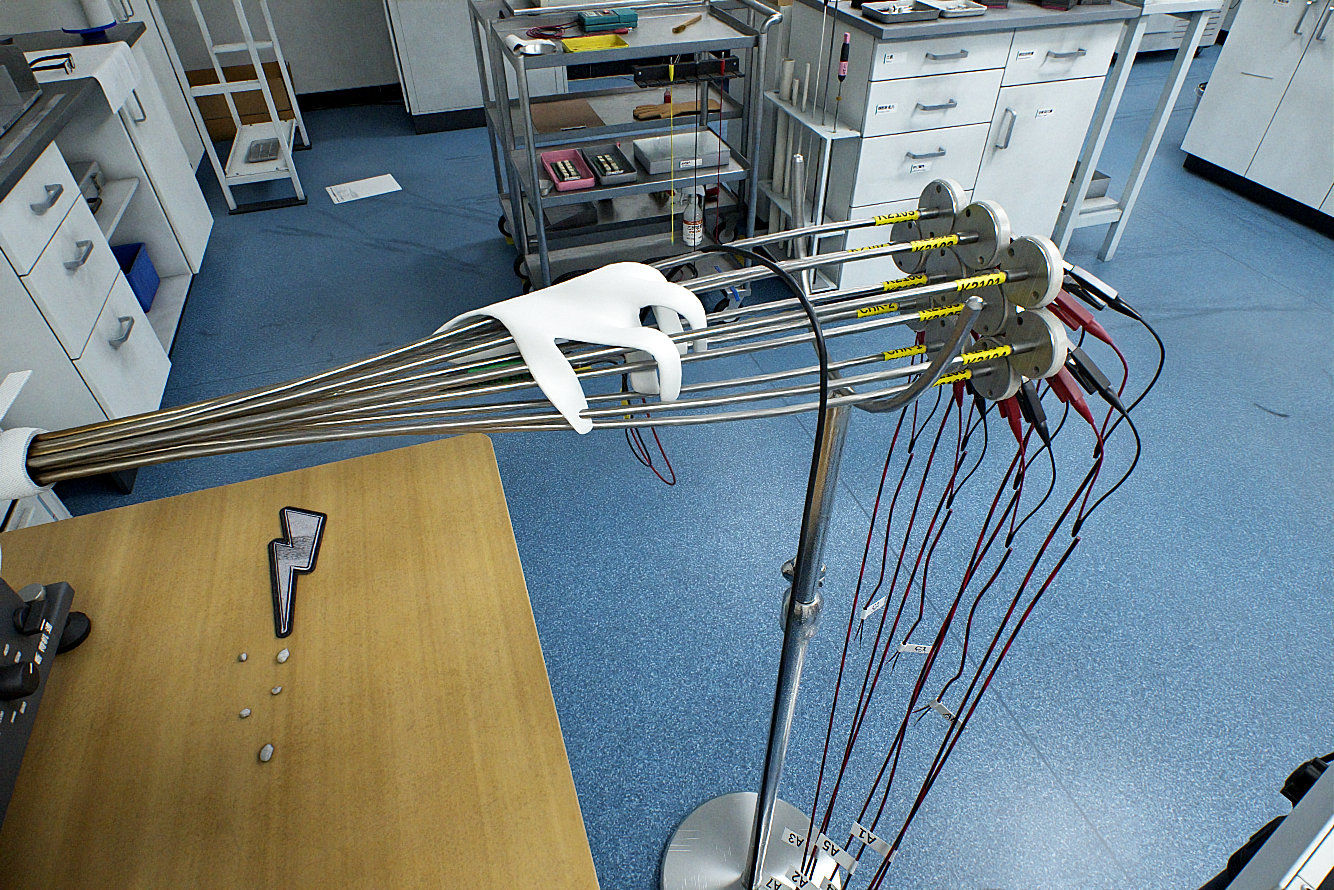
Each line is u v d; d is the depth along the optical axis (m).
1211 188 3.310
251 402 0.404
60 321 1.618
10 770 0.526
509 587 0.714
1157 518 1.822
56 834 0.544
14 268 1.512
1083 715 1.438
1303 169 2.943
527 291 2.559
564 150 2.253
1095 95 2.299
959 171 2.320
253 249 2.940
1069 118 2.324
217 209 3.231
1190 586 1.666
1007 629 1.588
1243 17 3.027
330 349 2.406
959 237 0.490
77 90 1.889
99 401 1.743
